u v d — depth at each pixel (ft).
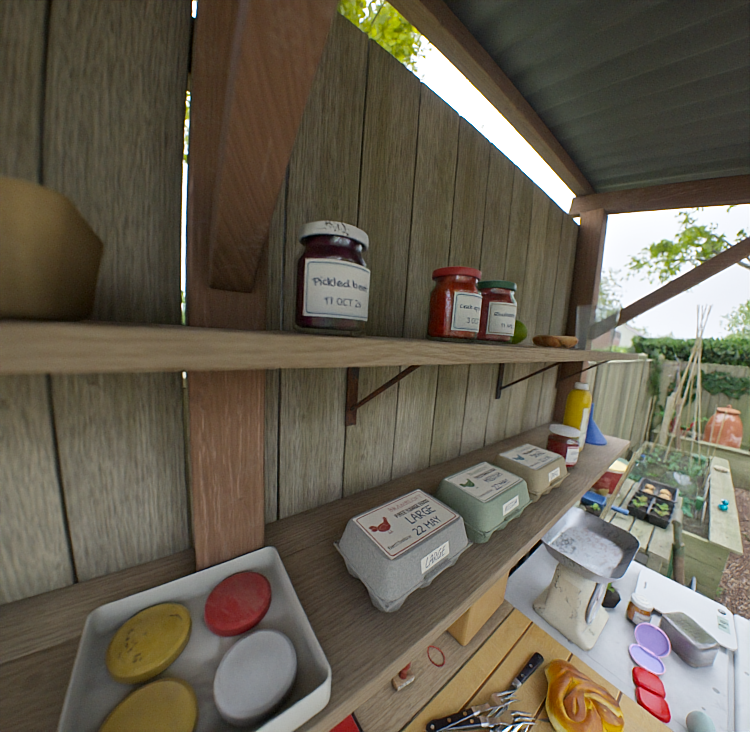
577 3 1.339
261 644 0.742
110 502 0.941
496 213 2.125
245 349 0.469
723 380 11.719
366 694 0.705
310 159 1.207
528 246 2.505
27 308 0.375
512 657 1.867
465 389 2.187
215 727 0.579
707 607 2.270
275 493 1.330
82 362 0.345
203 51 0.736
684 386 12.818
